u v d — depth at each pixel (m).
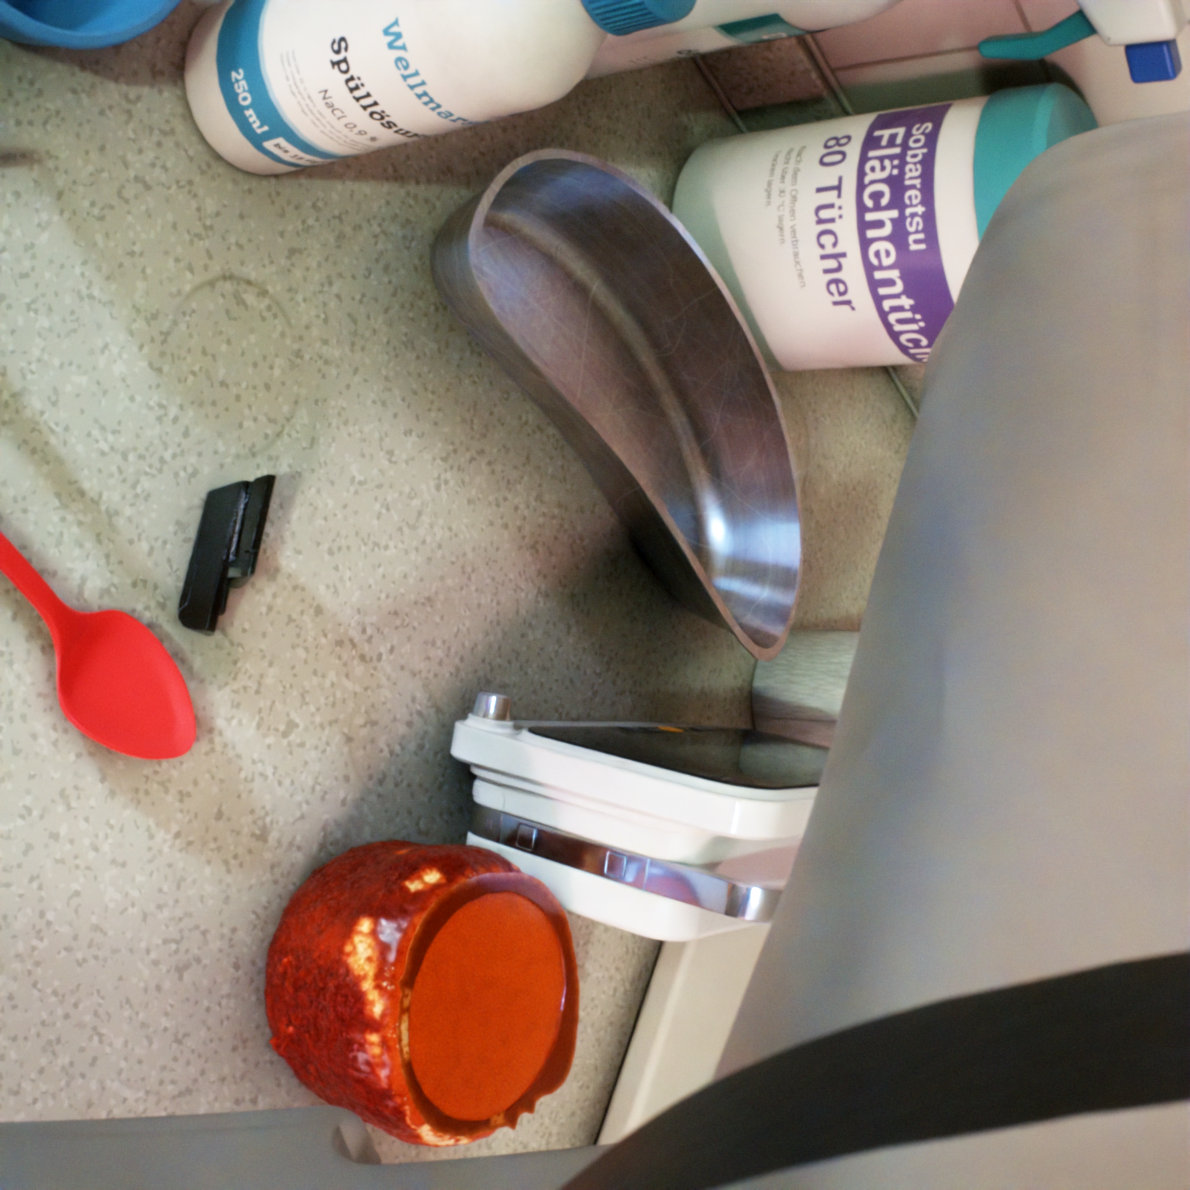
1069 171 0.062
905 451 0.818
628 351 0.595
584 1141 0.583
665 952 0.609
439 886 0.425
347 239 0.469
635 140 0.600
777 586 0.633
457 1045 0.426
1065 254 0.051
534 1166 0.053
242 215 0.432
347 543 0.473
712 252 0.605
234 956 0.435
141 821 0.407
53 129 0.373
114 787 0.399
